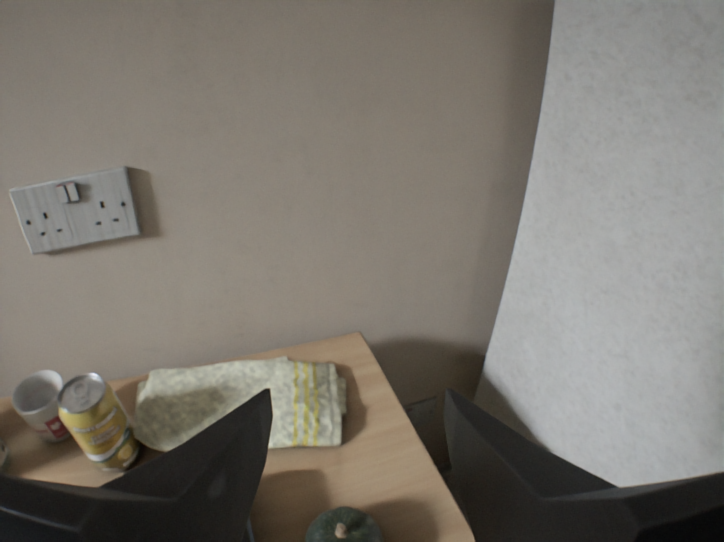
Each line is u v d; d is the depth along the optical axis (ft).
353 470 1.450
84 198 1.383
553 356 1.867
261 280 1.874
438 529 1.247
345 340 2.058
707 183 1.024
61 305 1.583
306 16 1.359
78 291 1.583
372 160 1.753
